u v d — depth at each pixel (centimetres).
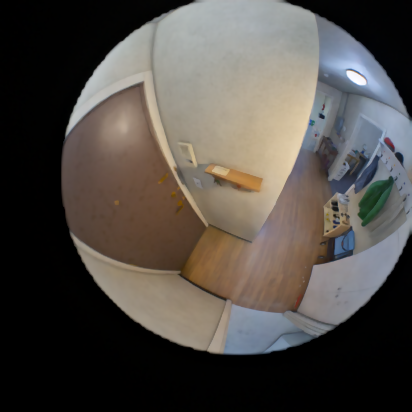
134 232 49.0
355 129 139.0
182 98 39.6
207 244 153.6
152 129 51.5
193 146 59.3
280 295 90.4
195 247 147.7
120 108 25.0
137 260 46.4
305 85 21.7
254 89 29.1
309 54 13.3
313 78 18.8
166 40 14.0
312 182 250.8
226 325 26.7
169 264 89.8
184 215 109.6
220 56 22.6
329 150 234.4
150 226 65.1
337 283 44.1
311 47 10.8
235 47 19.0
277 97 28.3
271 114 33.1
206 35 15.2
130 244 43.4
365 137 200.5
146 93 34.9
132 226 47.7
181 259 115.1
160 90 38.6
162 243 79.5
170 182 81.0
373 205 67.1
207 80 30.9
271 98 29.3
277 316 59.1
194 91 35.7
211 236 163.9
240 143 46.4
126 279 20.1
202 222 155.9
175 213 94.6
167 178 76.8
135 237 49.3
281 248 149.2
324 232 153.8
